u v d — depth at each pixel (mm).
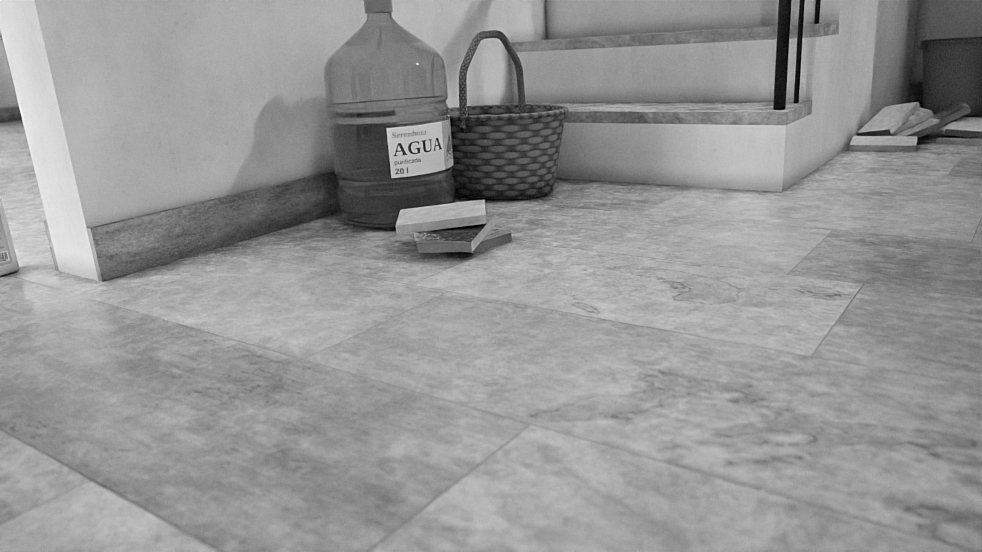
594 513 630
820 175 1910
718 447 716
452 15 2106
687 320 1028
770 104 1873
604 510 633
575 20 2427
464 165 1866
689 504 633
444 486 682
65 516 674
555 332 1017
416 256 1422
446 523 629
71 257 1436
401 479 697
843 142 2216
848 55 2124
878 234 1369
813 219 1499
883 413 757
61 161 1353
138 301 1263
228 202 1584
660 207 1682
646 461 700
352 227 1683
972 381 810
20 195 2396
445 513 643
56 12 1281
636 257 1326
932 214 1479
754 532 593
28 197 2349
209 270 1418
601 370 894
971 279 1113
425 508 651
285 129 1696
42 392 934
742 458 695
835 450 698
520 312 1099
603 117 1970
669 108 1932
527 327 1040
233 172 1602
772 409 779
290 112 1701
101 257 1382
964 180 1751
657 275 1223
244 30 1579
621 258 1326
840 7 1979
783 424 749
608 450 723
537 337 1004
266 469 729
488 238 1441
